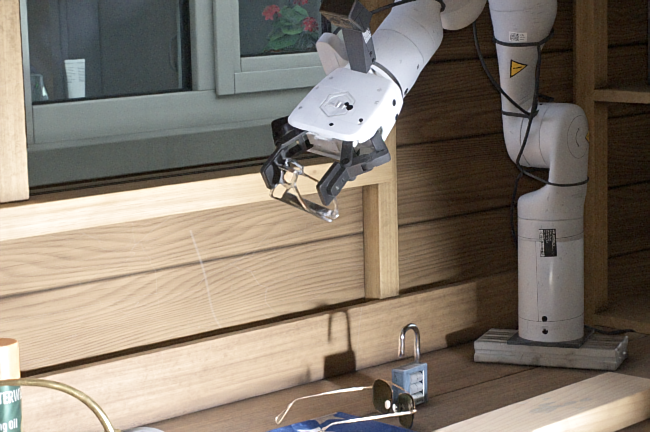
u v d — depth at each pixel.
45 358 2.053
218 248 2.227
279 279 2.307
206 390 2.164
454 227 2.543
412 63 1.904
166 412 2.122
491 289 2.533
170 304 2.179
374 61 1.884
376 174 2.327
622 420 2.029
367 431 2.044
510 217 2.418
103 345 2.112
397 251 2.413
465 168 2.548
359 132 1.828
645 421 2.060
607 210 2.801
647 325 2.606
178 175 2.173
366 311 2.353
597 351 2.315
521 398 2.182
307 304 2.348
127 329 2.135
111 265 2.109
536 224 2.319
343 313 2.322
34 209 1.946
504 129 2.331
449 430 1.907
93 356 2.103
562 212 2.311
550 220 2.314
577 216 2.325
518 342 2.347
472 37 2.532
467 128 2.543
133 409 2.086
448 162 2.521
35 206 1.947
